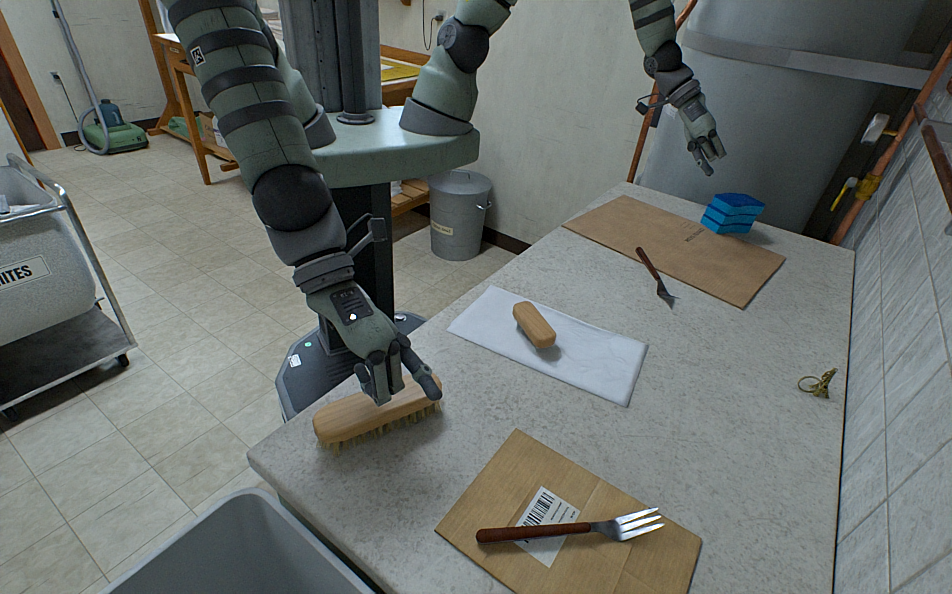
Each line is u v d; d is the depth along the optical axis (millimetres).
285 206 473
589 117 2153
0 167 1577
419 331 753
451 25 1017
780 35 1141
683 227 1142
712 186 1380
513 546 483
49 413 1615
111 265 2343
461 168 2722
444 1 2321
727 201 1088
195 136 2982
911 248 754
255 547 583
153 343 1928
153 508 1381
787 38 1137
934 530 377
